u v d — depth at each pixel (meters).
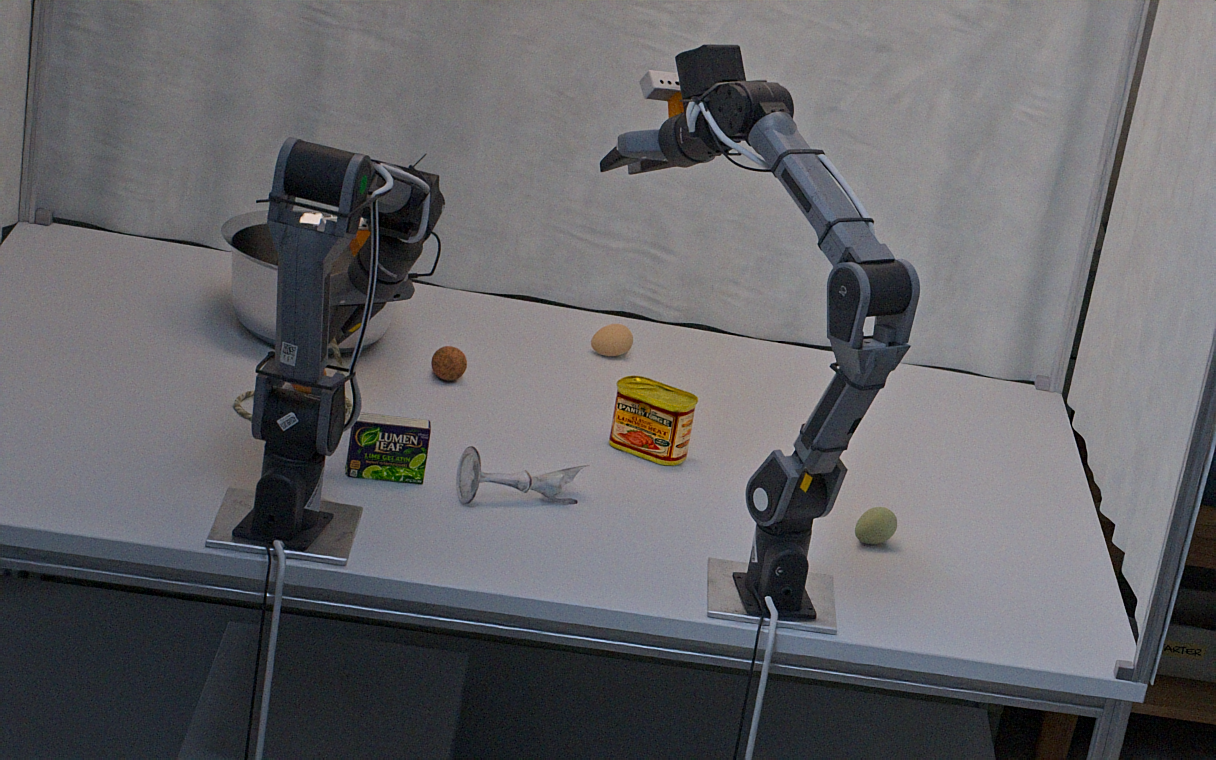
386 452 3.240
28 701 3.617
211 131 3.765
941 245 3.977
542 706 3.918
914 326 4.016
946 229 3.969
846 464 3.628
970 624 3.263
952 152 3.923
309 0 3.717
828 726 4.060
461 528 3.185
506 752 3.777
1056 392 4.069
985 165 3.947
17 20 3.564
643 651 3.121
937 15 3.849
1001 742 4.644
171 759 3.567
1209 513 4.433
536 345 3.763
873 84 3.882
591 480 3.393
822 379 3.896
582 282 3.924
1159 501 3.402
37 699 3.627
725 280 3.961
